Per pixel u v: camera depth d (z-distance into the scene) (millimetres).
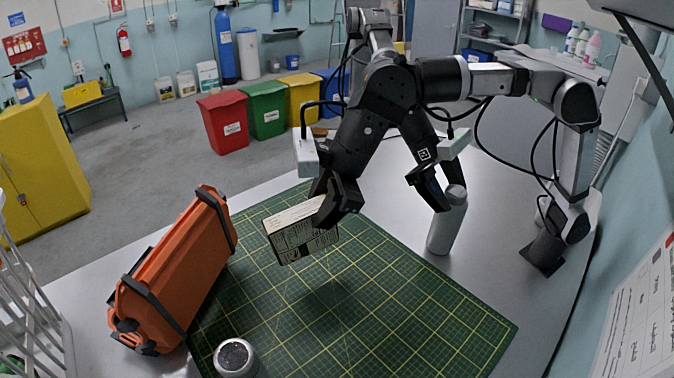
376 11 563
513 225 635
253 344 410
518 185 771
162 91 3795
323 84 3019
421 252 575
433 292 493
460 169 529
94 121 3483
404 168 830
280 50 5125
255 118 2650
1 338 305
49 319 309
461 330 428
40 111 1332
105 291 458
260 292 491
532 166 465
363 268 540
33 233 1565
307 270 534
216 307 459
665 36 568
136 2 3108
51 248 1554
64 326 353
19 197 1384
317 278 520
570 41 1606
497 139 1421
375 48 518
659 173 336
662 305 167
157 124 3264
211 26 4060
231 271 525
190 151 2676
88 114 3372
